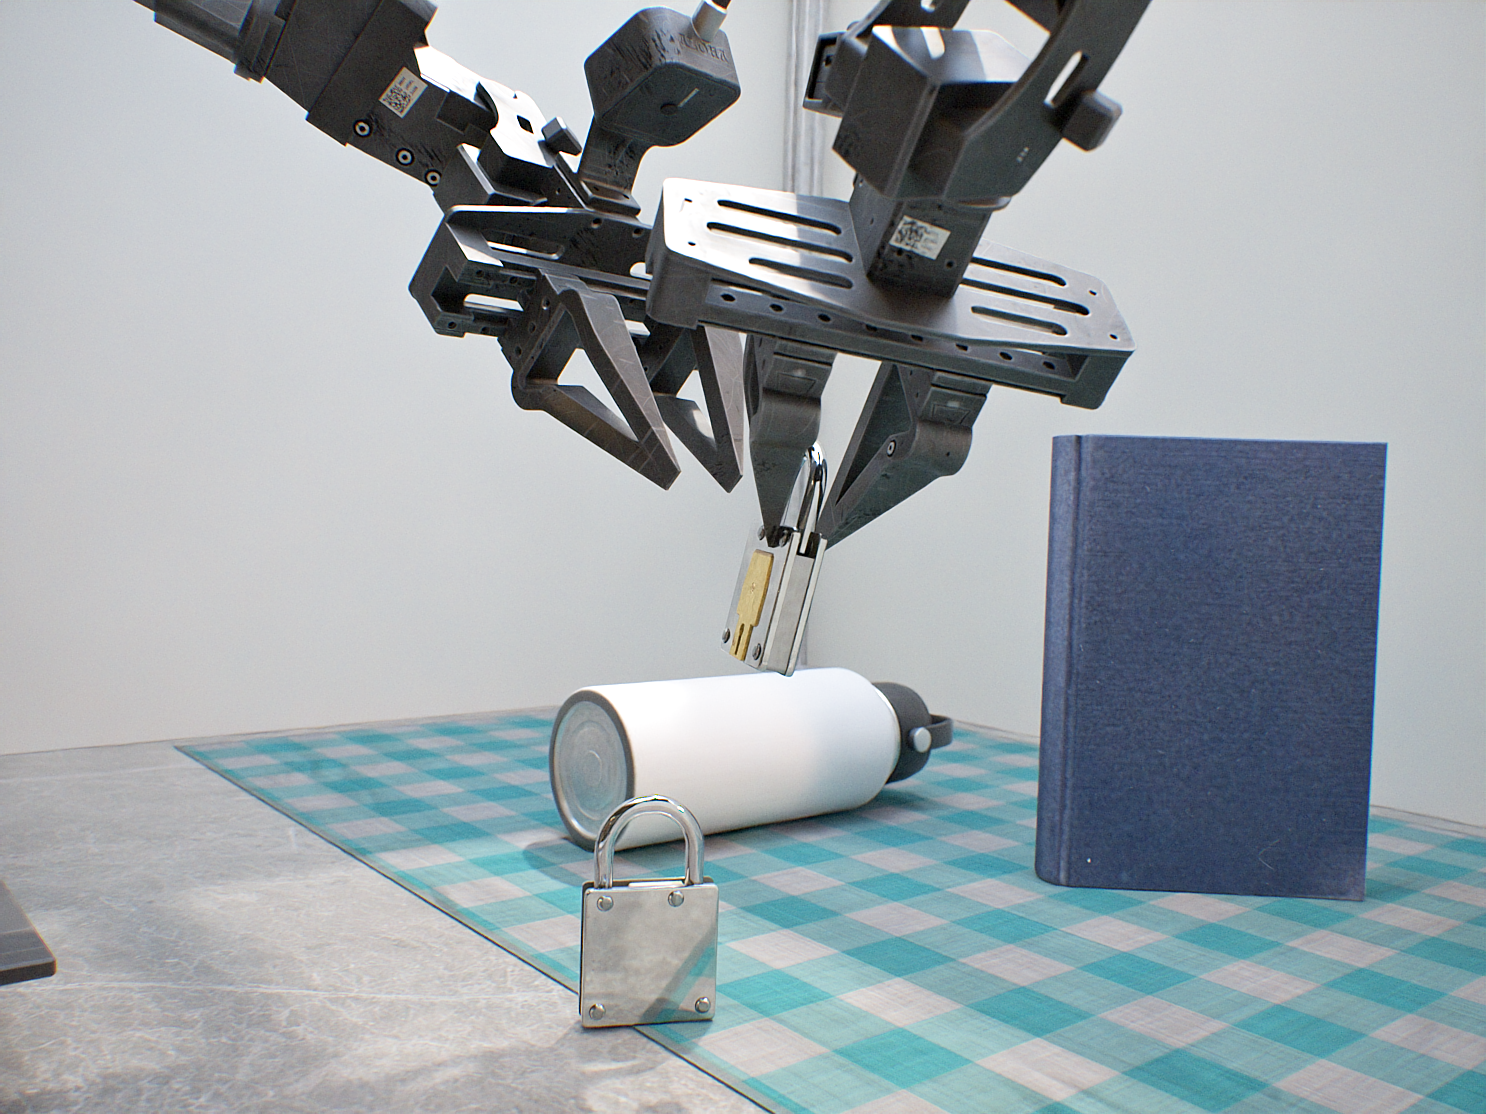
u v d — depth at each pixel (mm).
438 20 1069
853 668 1273
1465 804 825
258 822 735
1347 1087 433
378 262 1046
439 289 473
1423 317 847
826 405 1305
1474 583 822
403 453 1068
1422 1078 442
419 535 1080
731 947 550
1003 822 787
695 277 360
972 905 620
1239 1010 498
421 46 560
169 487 952
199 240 957
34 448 895
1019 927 589
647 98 483
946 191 323
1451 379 833
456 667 1108
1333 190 894
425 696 1091
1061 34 304
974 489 1150
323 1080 416
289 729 1019
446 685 1103
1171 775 650
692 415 521
